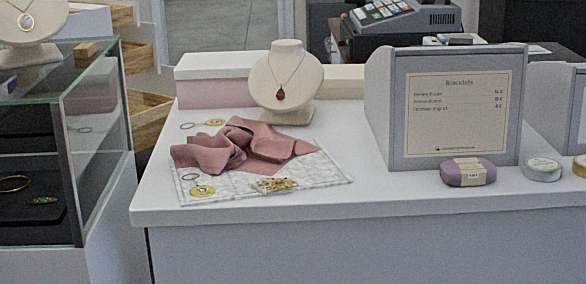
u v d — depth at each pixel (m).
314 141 1.210
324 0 4.498
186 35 6.492
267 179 1.046
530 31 2.557
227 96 1.409
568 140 1.107
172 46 6.064
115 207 1.113
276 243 1.086
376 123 1.192
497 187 1.015
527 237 1.098
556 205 1.003
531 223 1.088
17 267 0.930
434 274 1.117
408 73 1.024
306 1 4.660
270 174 1.078
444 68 1.024
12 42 0.957
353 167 1.106
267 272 1.105
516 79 1.033
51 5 1.013
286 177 1.050
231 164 1.114
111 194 1.090
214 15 7.446
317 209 0.992
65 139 0.863
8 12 0.977
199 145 1.193
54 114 0.849
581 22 2.514
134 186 1.267
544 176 1.020
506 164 1.086
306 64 1.310
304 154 1.155
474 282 1.126
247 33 6.466
